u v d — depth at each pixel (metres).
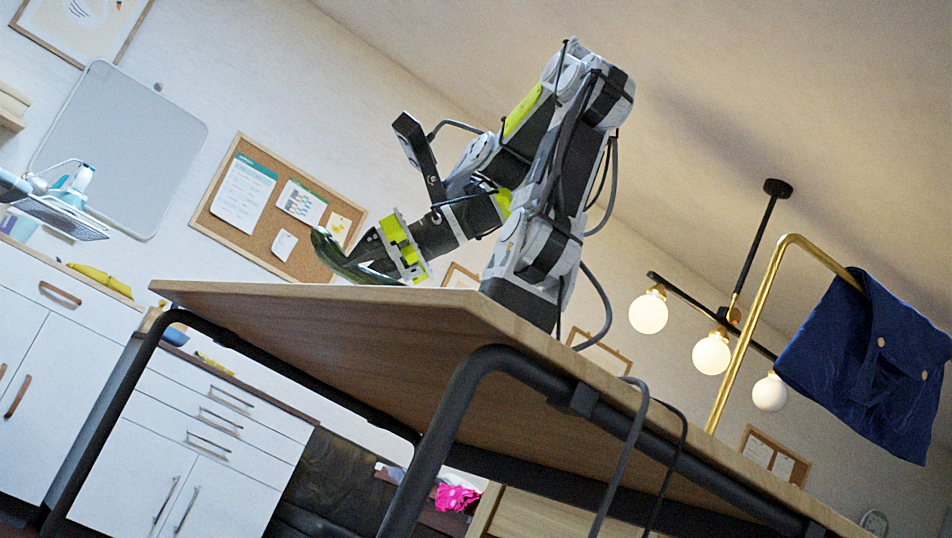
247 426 4.441
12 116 4.209
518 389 1.098
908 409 1.764
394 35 4.940
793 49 3.671
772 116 4.141
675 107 4.410
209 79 4.789
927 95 3.580
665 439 0.983
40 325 4.046
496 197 1.413
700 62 4.007
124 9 4.605
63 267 4.088
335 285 1.102
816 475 6.556
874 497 6.798
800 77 3.810
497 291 1.132
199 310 1.672
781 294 5.826
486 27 4.483
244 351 1.760
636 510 1.385
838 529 1.067
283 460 4.514
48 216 2.834
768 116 4.154
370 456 4.981
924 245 4.578
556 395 0.926
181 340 4.376
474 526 1.907
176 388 4.303
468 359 0.889
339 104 5.085
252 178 4.865
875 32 3.392
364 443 5.128
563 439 1.275
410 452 5.244
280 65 4.948
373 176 5.165
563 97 1.265
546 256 1.164
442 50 4.866
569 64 1.290
